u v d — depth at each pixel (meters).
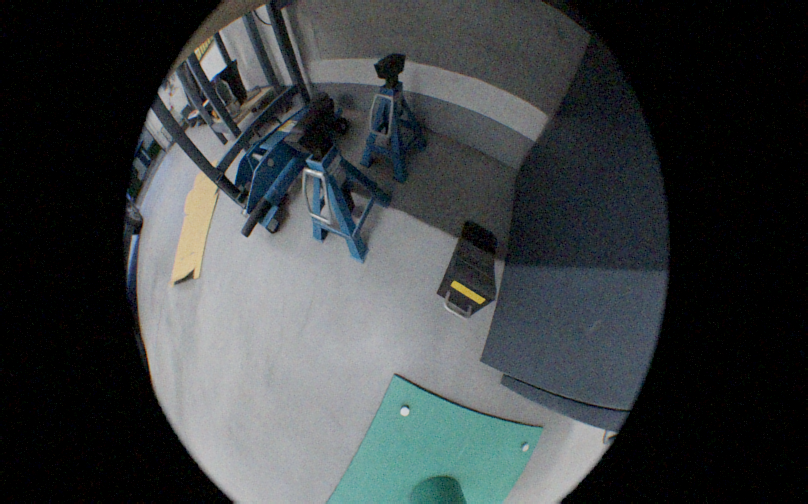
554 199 0.237
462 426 0.257
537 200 0.303
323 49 0.418
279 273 0.398
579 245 0.152
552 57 0.182
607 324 0.078
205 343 0.318
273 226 0.421
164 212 0.602
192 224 0.492
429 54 0.345
